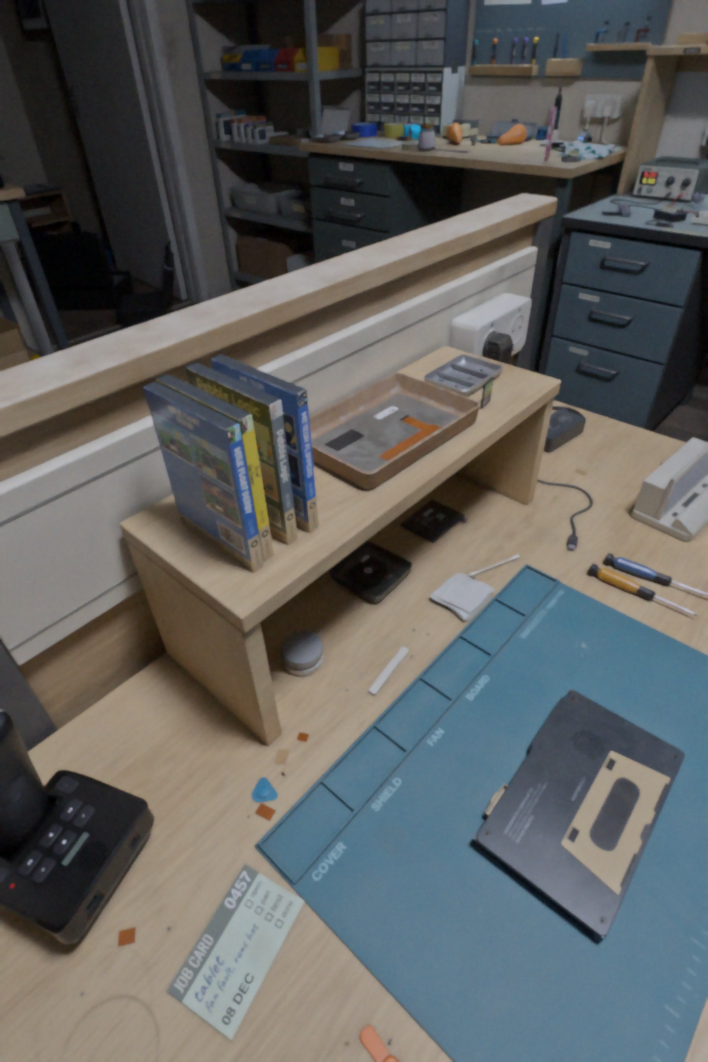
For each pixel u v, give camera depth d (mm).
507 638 619
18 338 2462
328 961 412
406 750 526
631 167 2117
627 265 1878
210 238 3543
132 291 3783
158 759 532
